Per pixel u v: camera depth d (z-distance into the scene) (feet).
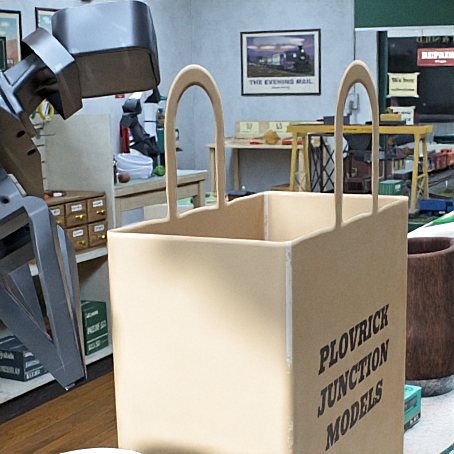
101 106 26.648
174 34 29.843
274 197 2.937
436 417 3.561
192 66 2.463
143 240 2.133
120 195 14.383
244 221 2.815
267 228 2.958
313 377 2.187
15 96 1.440
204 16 30.483
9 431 12.202
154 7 28.652
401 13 25.732
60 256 1.383
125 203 14.703
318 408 2.233
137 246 2.143
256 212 2.882
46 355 1.361
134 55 1.447
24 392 12.689
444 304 3.711
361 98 28.878
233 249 2.041
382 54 28.512
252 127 30.430
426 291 3.681
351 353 2.411
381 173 13.549
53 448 11.609
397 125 10.497
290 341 2.045
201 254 2.077
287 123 29.898
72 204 13.483
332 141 29.562
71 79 1.451
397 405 2.824
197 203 16.804
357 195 2.819
